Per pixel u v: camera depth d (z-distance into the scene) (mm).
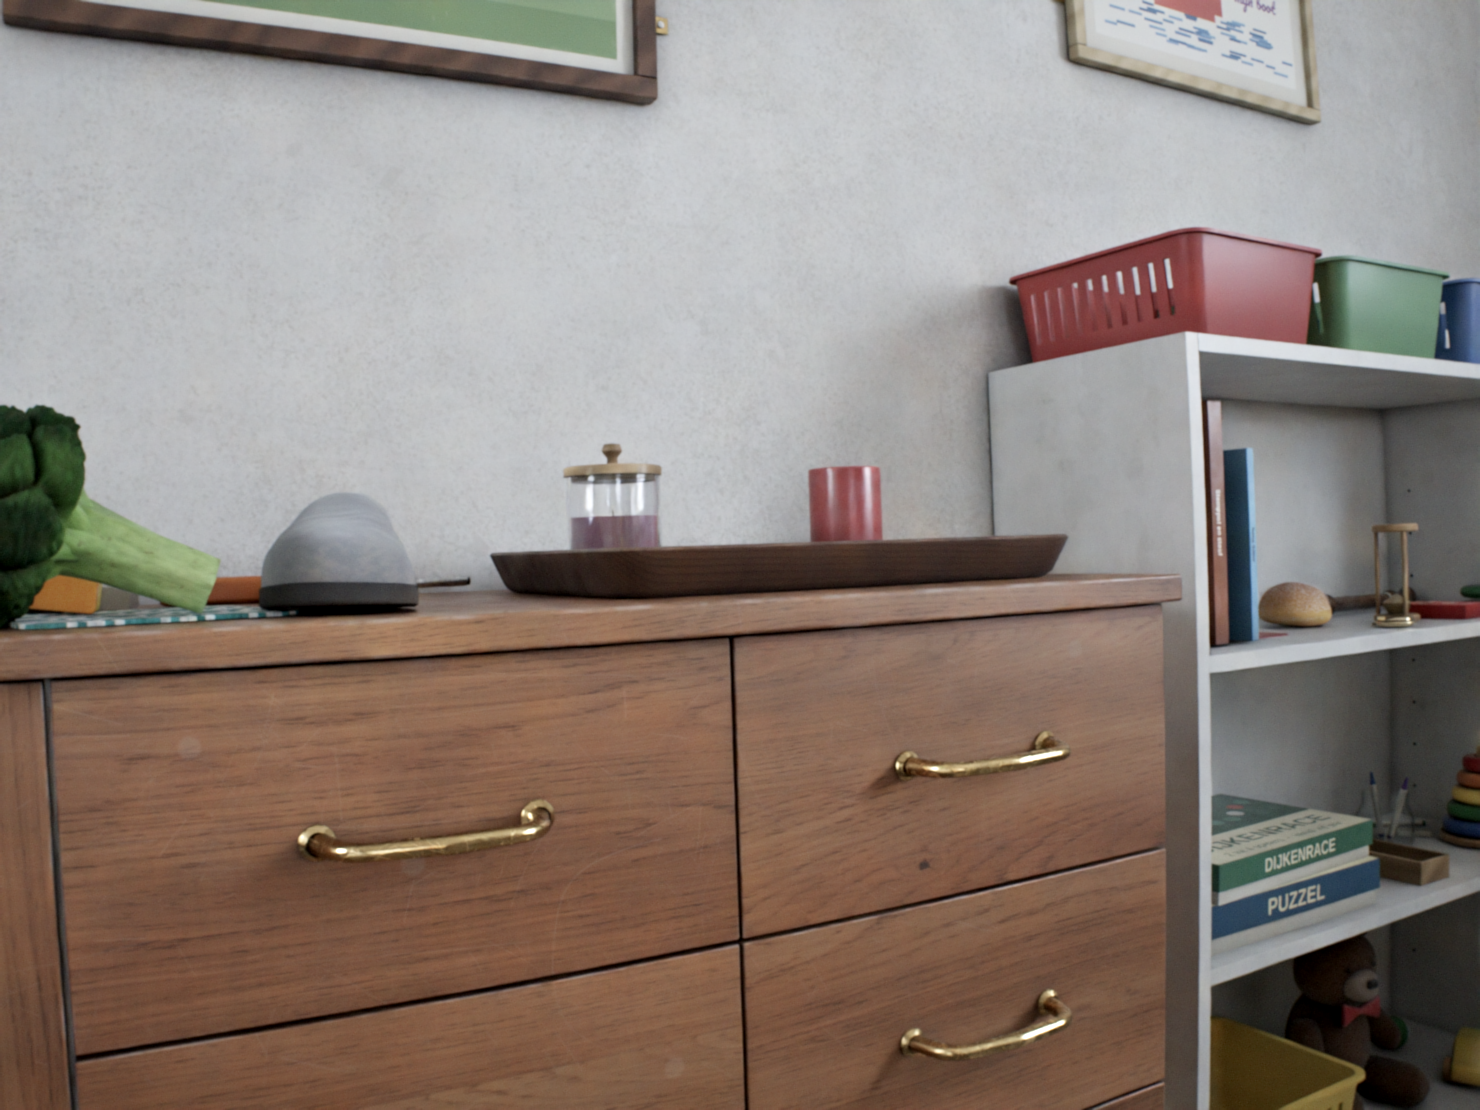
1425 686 1719
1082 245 1507
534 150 1164
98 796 590
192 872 611
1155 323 1237
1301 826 1337
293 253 1054
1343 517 1720
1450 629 1383
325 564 685
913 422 1372
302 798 639
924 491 1378
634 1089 727
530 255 1161
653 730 739
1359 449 1743
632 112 1215
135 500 988
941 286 1396
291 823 636
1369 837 1344
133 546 665
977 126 1430
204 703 617
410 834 667
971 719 856
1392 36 1863
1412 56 1889
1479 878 1411
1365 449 1751
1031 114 1472
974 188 1425
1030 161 1469
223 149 1025
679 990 743
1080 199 1508
